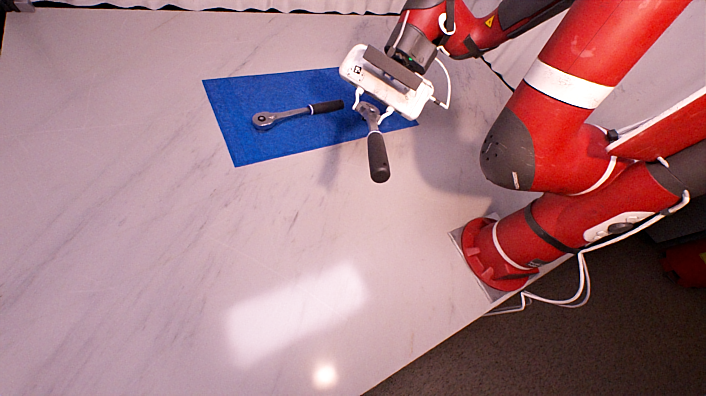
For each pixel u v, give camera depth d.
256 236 0.604
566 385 1.310
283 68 0.916
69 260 0.496
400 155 0.845
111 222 0.546
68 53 0.729
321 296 0.574
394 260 0.658
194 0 0.930
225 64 0.857
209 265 0.550
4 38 0.703
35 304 0.454
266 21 1.030
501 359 1.296
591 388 1.334
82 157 0.597
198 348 0.478
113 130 0.648
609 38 0.302
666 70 0.810
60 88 0.670
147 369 0.447
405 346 0.565
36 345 0.429
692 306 1.785
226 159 0.684
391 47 0.495
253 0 1.029
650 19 0.284
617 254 1.858
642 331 1.583
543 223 0.545
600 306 1.600
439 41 0.588
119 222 0.549
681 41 0.779
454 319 0.620
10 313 0.440
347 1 1.165
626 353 1.482
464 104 1.078
